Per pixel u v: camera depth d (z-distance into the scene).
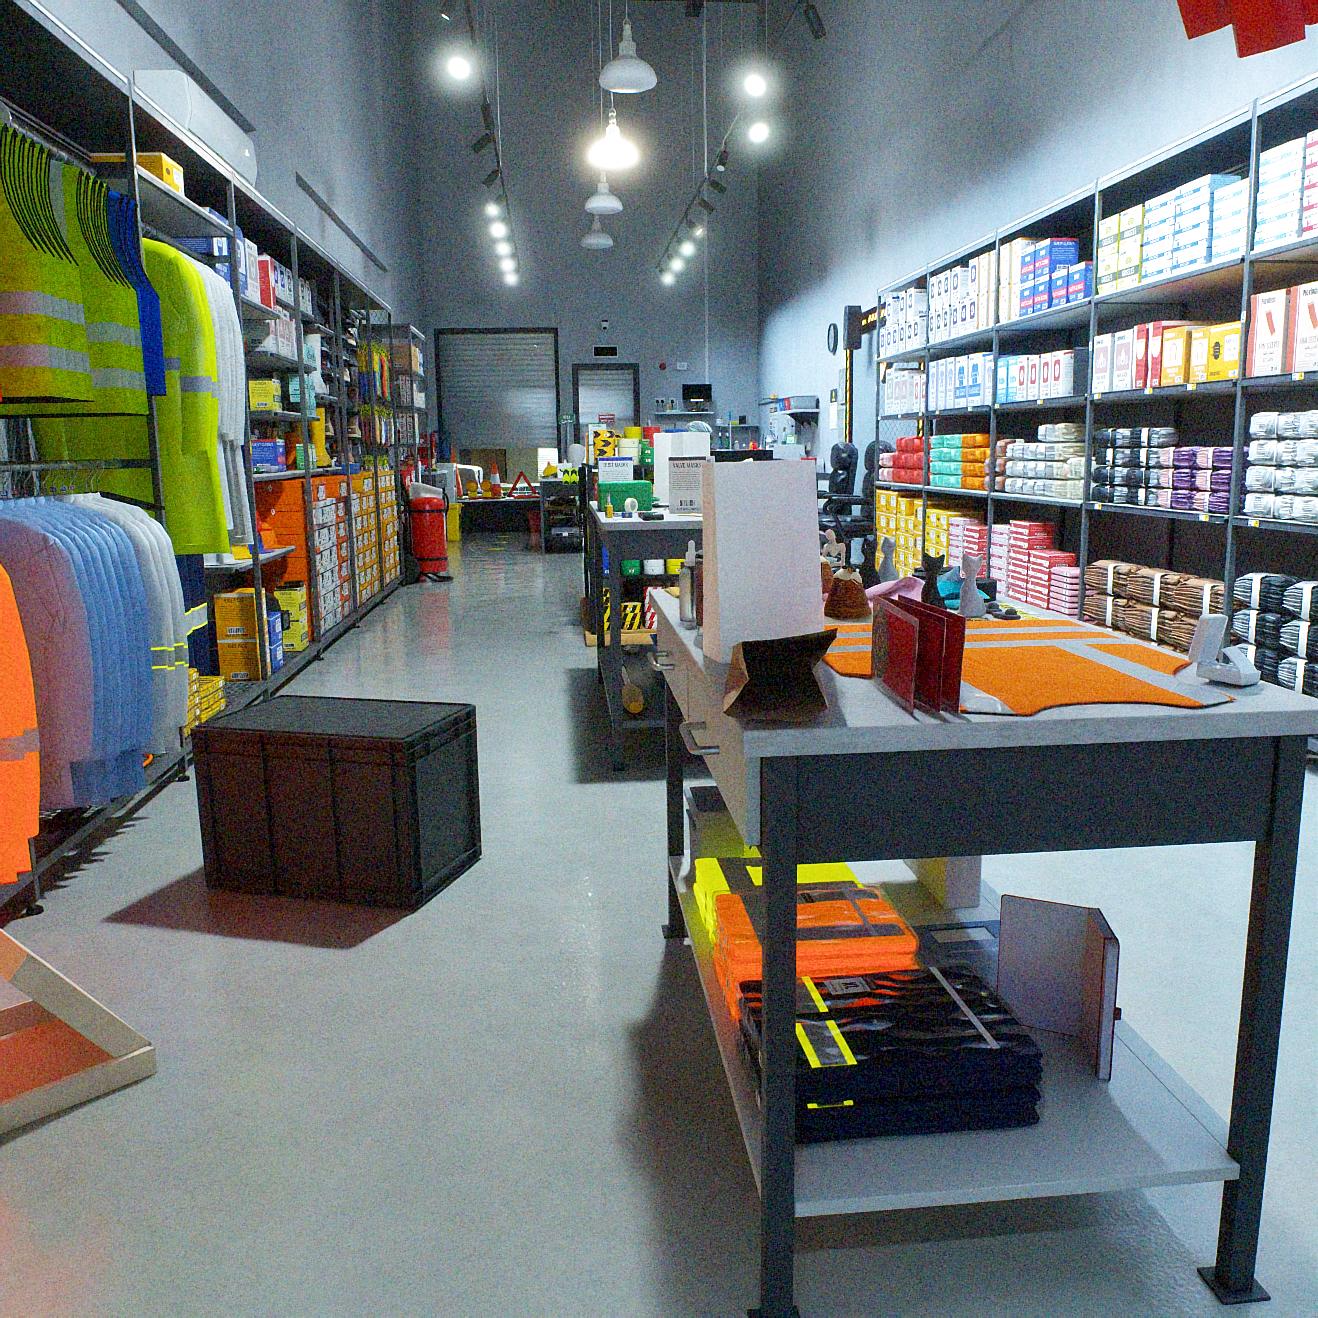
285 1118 1.895
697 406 16.271
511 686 5.403
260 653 4.987
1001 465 6.342
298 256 6.633
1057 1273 1.506
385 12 12.596
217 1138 1.839
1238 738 1.325
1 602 2.377
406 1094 1.965
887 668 1.401
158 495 3.722
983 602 2.039
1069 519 6.535
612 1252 1.565
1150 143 5.482
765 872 1.301
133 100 3.542
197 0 5.749
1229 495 4.192
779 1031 1.328
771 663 1.508
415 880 2.770
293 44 8.266
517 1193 1.695
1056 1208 1.638
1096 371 5.158
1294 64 4.377
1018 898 1.755
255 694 4.808
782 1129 1.351
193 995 2.335
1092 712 1.300
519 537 14.856
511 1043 2.133
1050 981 1.752
